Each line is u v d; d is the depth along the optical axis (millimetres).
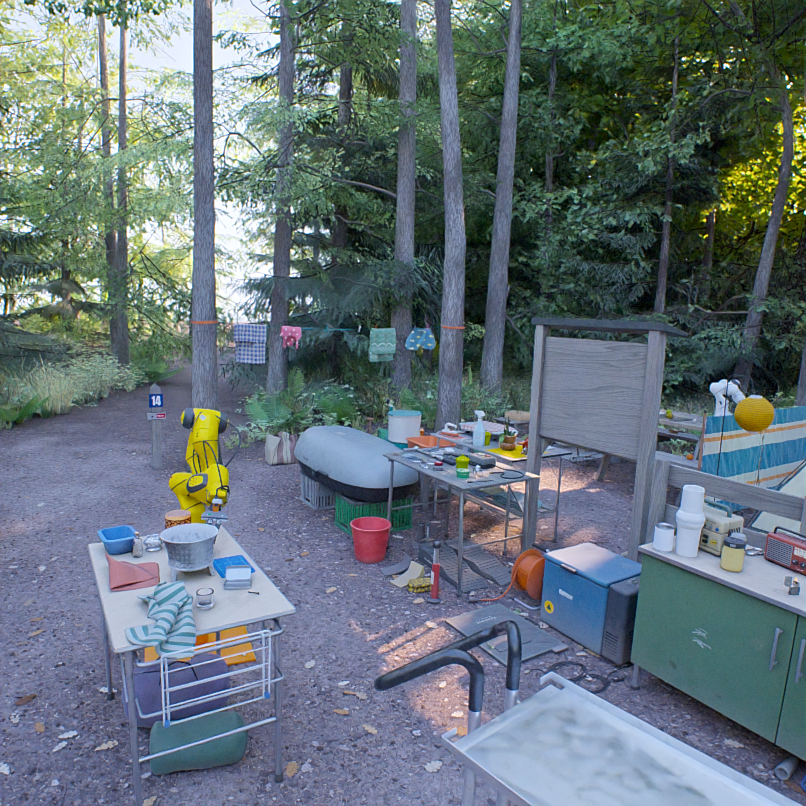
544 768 1028
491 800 2052
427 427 9070
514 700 1230
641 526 3334
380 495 4443
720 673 2352
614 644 2905
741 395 5860
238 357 6258
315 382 9850
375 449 4653
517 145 12097
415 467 3927
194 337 5901
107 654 2479
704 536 2589
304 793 2058
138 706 1761
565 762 1044
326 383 9916
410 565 3898
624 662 2898
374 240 11278
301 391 10200
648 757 1057
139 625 1836
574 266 10806
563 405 3828
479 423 4506
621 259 10967
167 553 2169
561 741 1099
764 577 2340
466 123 10709
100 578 2142
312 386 9725
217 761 2121
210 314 5882
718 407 5801
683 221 11071
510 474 3831
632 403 3382
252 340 6214
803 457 5826
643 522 3339
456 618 3333
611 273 10660
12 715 2352
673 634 2535
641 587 2670
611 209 10004
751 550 2617
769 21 11242
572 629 3140
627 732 1125
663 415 6250
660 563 2582
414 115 9160
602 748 1081
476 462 3965
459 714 2529
